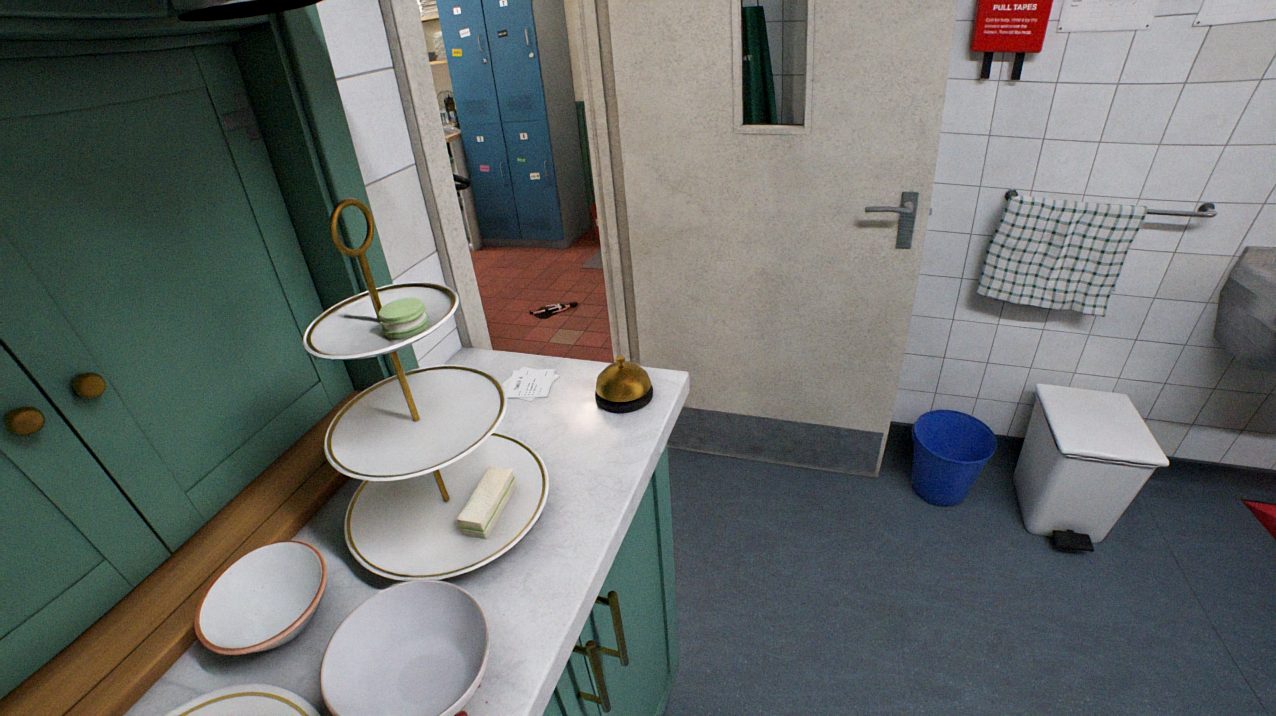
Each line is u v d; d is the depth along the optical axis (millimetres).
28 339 486
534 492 698
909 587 1663
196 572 622
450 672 523
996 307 1761
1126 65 1286
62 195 498
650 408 865
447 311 561
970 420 1925
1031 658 1414
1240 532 1655
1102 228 1457
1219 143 1306
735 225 1710
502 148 3957
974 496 1933
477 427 608
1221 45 1207
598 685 681
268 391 769
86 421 540
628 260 1957
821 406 1967
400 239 881
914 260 1583
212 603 552
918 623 1557
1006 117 1451
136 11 460
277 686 500
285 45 623
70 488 531
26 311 482
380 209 829
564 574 625
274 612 590
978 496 1930
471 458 761
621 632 733
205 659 548
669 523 1111
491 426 600
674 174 1681
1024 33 1296
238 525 686
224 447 709
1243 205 1358
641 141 1654
